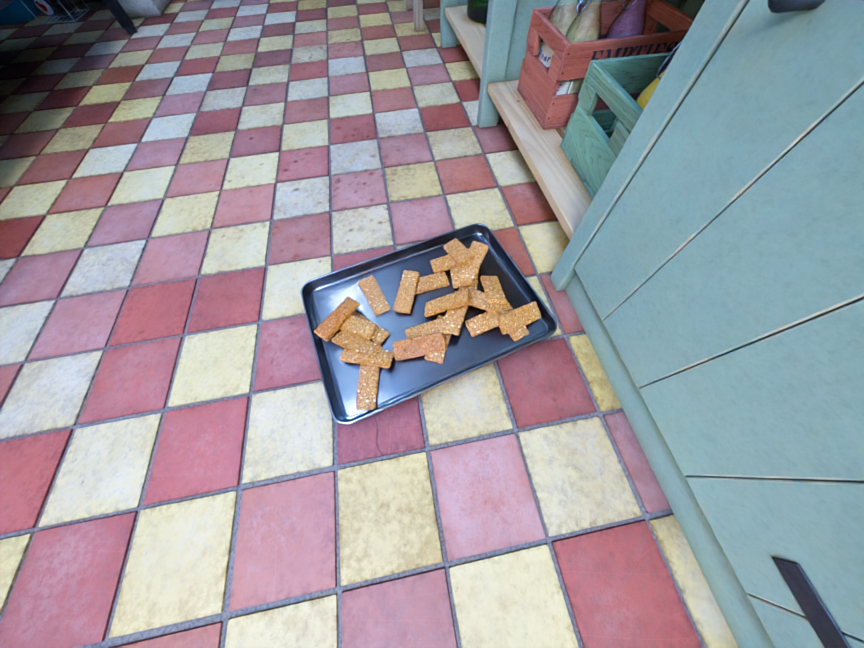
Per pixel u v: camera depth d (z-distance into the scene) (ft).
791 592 0.888
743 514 0.991
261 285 2.085
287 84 3.537
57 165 2.838
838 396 0.710
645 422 1.454
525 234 2.259
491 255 2.150
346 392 1.685
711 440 1.060
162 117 3.227
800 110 0.688
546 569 1.296
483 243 2.208
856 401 0.681
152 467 1.532
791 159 0.719
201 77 3.661
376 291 1.985
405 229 2.313
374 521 1.394
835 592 0.782
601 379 1.699
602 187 1.375
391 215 2.408
